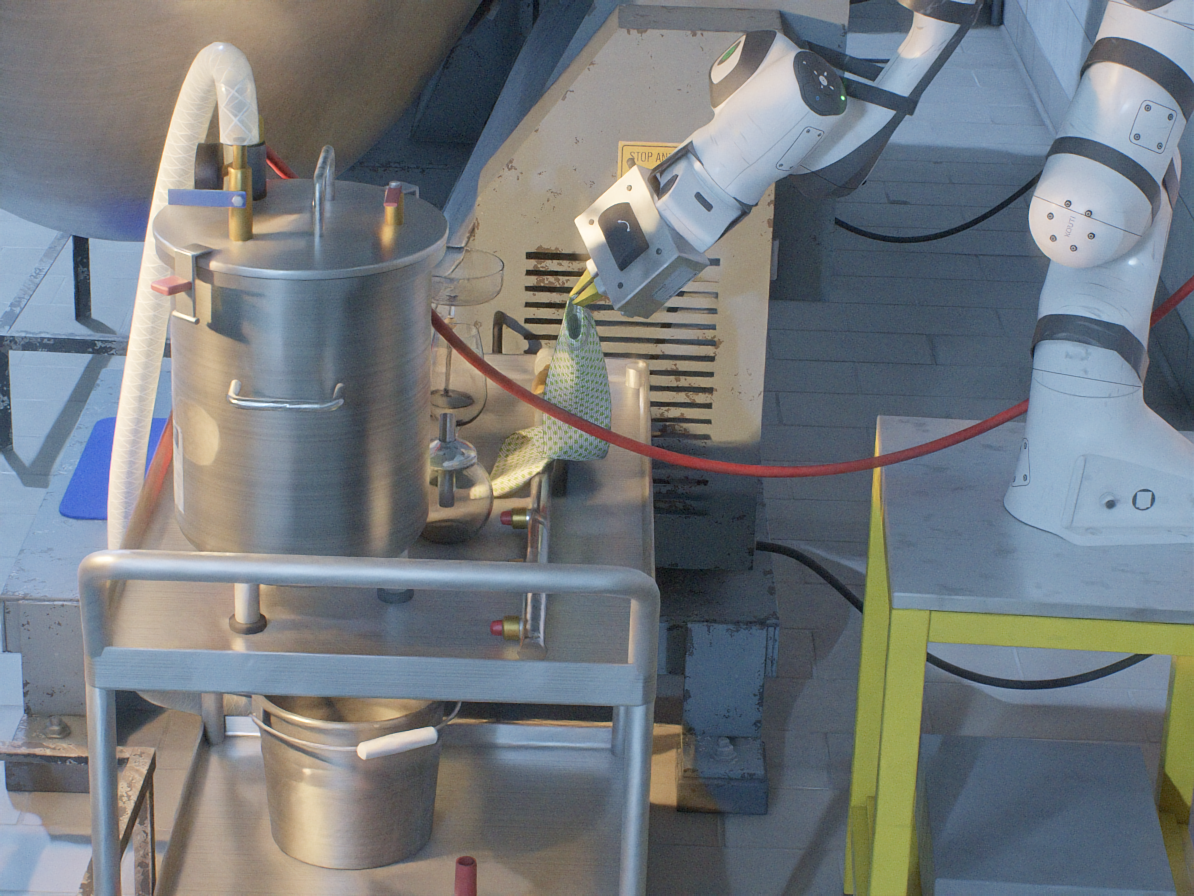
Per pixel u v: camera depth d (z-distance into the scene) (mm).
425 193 5351
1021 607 2797
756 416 3566
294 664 2550
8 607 3623
